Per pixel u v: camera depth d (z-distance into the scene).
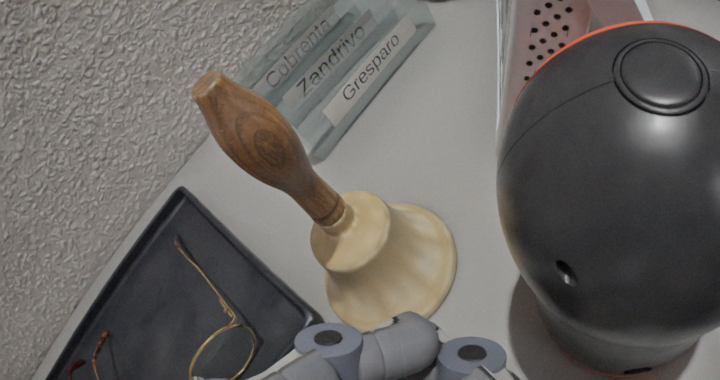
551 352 0.198
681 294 0.082
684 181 0.077
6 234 0.315
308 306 0.256
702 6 0.250
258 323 0.278
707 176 0.075
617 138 0.087
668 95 0.081
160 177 0.409
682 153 0.077
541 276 0.111
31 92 0.291
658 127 0.081
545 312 0.172
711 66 0.080
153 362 0.299
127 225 0.403
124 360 0.314
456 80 0.318
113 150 0.365
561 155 0.098
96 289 0.385
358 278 0.219
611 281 0.091
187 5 0.356
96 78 0.328
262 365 0.260
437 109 0.311
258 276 0.298
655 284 0.084
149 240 0.370
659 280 0.083
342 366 0.097
